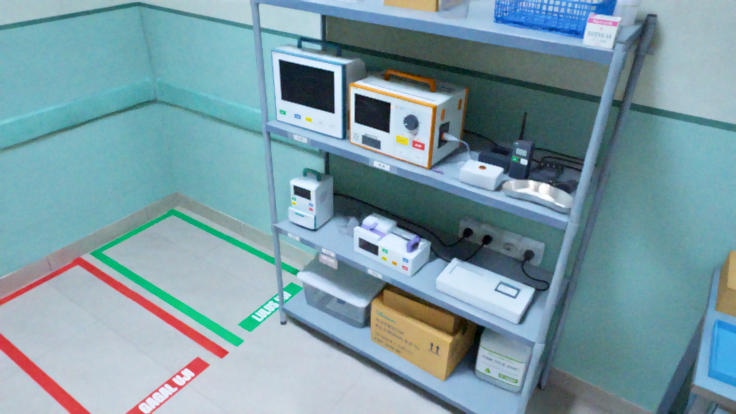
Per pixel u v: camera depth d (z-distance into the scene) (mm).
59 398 2088
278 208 2759
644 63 1481
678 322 1754
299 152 2476
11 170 2442
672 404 1818
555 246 1899
